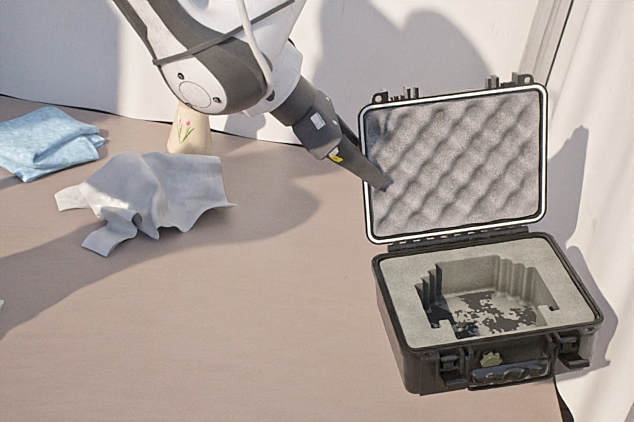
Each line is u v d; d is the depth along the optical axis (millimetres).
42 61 1508
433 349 899
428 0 1408
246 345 1100
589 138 1171
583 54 1266
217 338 1103
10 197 1290
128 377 1023
